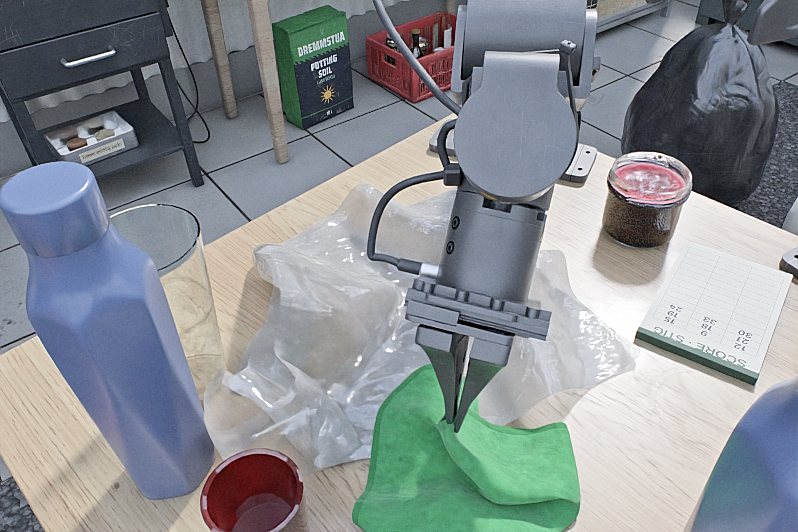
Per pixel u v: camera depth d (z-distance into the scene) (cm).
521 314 36.8
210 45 227.3
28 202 32.9
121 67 175.9
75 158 190.9
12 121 203.4
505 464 48.2
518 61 31.0
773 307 60.5
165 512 48.3
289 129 236.8
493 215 37.7
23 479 50.8
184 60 234.4
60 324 36.2
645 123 184.6
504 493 45.0
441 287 37.7
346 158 221.2
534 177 31.0
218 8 218.5
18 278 181.4
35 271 35.5
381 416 53.3
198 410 47.0
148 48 177.5
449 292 37.6
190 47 235.2
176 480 47.7
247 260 69.2
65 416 55.1
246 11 240.2
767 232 69.7
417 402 53.5
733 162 176.3
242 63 248.4
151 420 42.8
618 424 52.6
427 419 51.3
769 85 169.1
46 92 169.9
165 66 184.6
